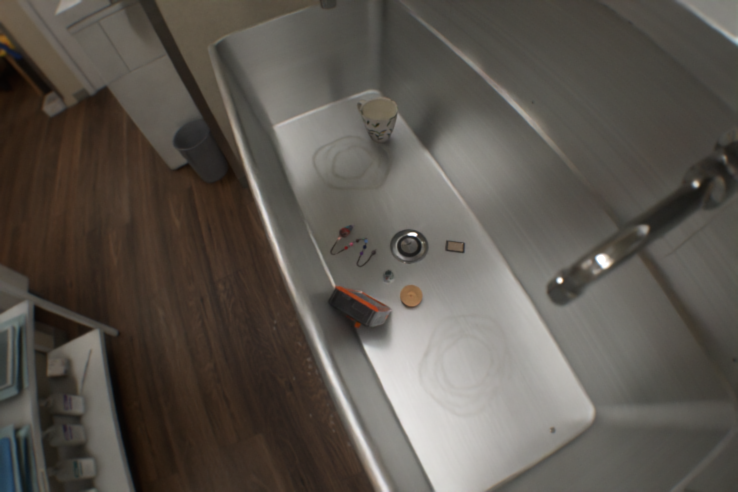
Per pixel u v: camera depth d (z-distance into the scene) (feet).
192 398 3.965
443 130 2.499
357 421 1.132
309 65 2.755
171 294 4.596
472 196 2.486
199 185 5.407
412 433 1.947
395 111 2.702
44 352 3.757
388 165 2.798
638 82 1.038
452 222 2.542
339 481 3.508
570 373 2.022
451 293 2.312
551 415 1.923
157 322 4.423
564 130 1.525
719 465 0.893
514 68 1.639
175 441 3.731
